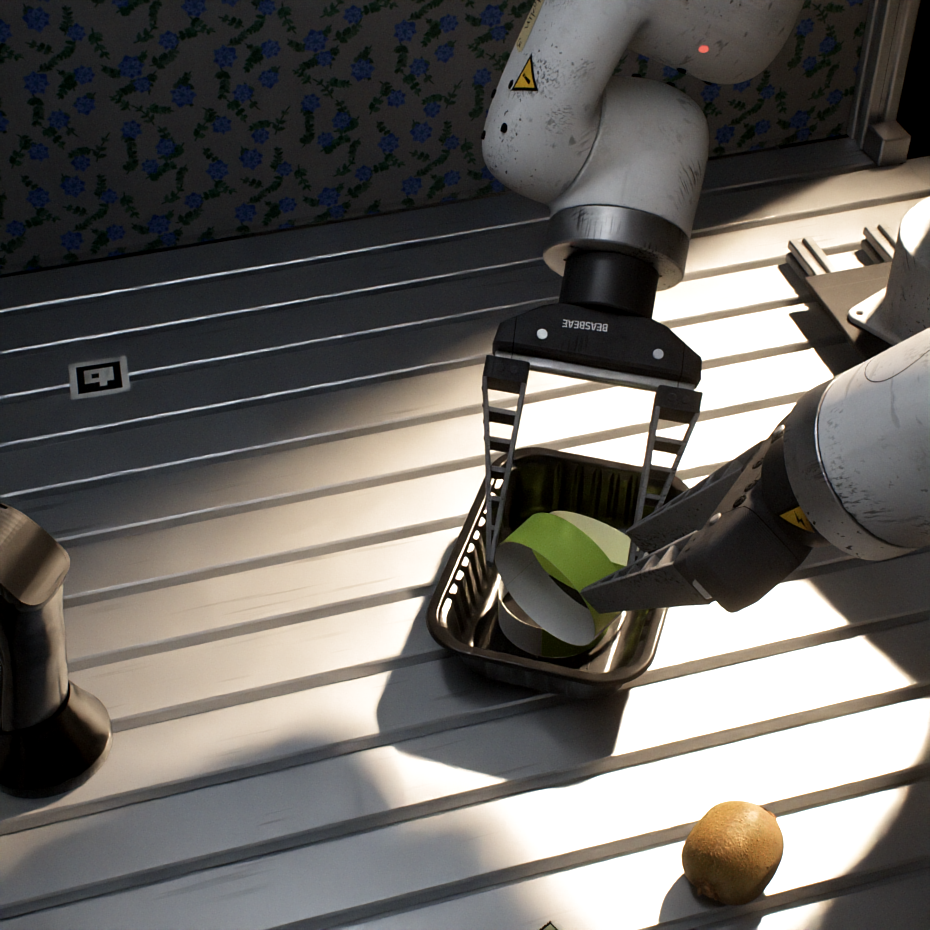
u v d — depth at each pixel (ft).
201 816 2.857
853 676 3.080
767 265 4.147
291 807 2.869
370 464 3.557
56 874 2.772
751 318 3.942
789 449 2.054
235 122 4.022
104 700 3.060
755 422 3.647
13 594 2.561
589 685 2.963
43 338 3.920
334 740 2.980
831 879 2.745
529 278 4.083
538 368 2.747
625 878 2.750
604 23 2.559
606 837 2.812
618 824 2.832
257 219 4.230
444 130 4.208
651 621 2.998
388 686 3.076
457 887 2.757
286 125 4.067
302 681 3.099
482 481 3.306
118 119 3.928
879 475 1.931
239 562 3.337
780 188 4.383
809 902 2.756
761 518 2.148
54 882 2.760
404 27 3.977
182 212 4.153
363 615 3.215
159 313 3.991
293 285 4.074
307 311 3.989
